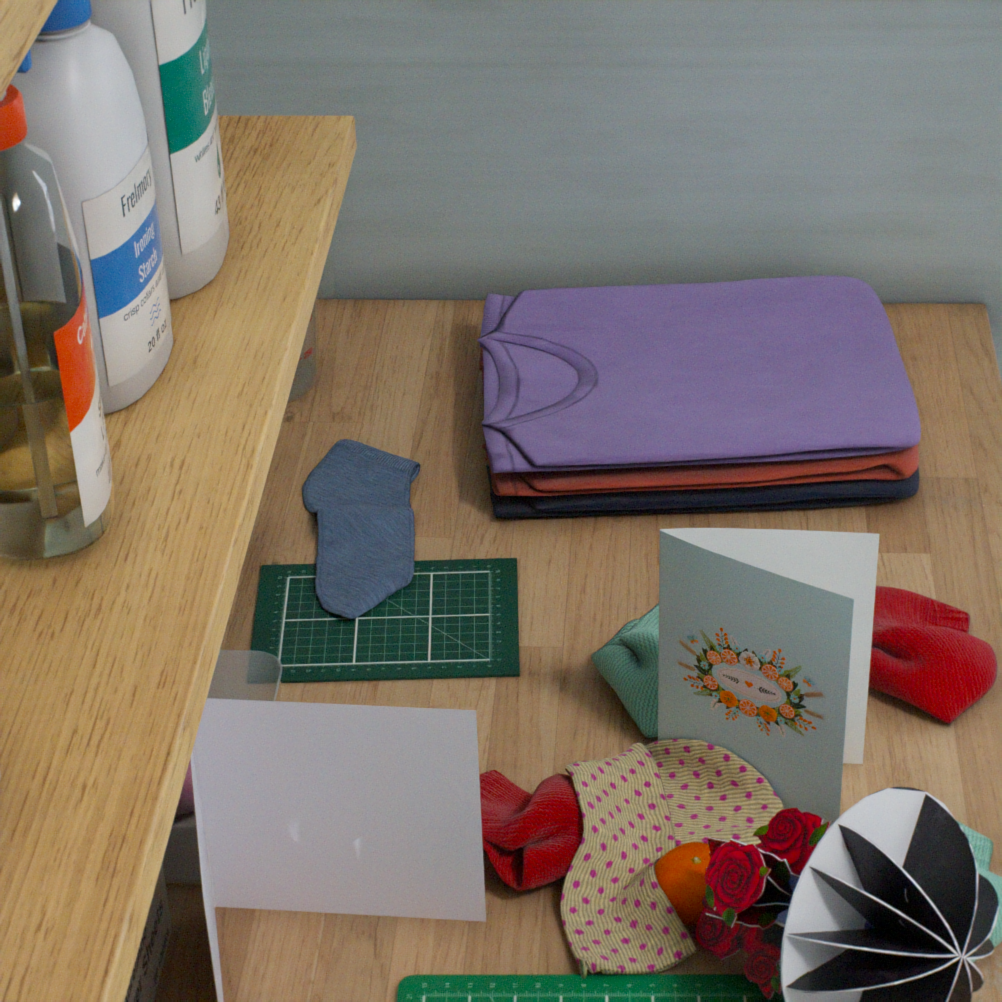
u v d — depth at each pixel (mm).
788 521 1691
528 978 1323
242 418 1090
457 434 1801
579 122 1878
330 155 1317
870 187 1893
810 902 1204
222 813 1339
